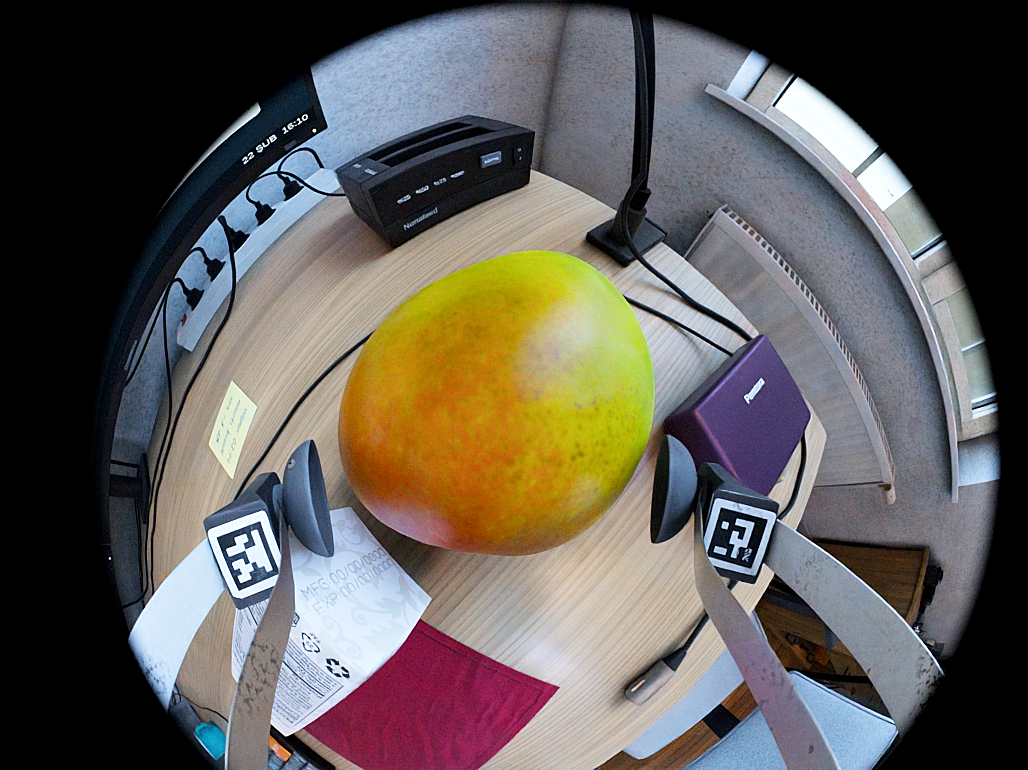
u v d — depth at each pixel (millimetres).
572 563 178
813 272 305
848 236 168
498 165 166
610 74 155
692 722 408
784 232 291
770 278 353
